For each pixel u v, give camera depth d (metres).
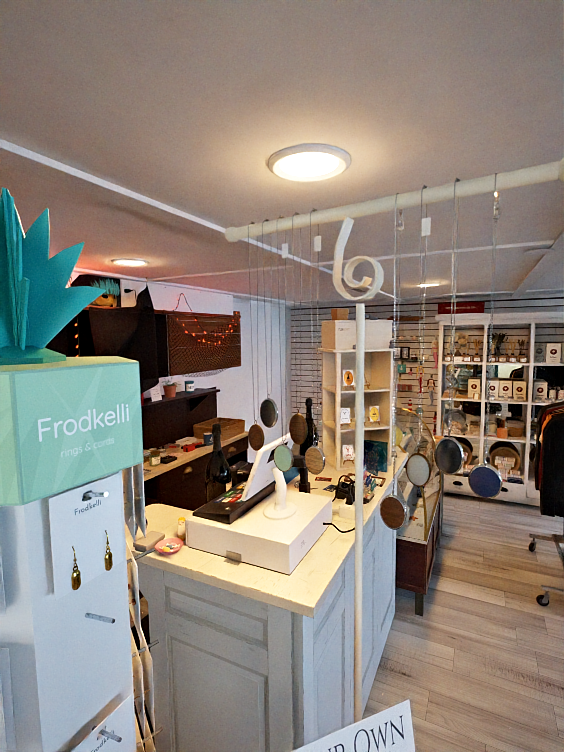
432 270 2.573
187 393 3.485
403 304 4.959
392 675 2.190
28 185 1.048
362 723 0.339
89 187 1.021
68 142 0.819
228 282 3.036
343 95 0.669
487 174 1.013
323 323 2.388
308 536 1.424
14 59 0.573
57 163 0.907
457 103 0.697
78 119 0.733
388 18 0.507
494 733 1.867
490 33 0.534
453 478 4.450
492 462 4.566
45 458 0.233
